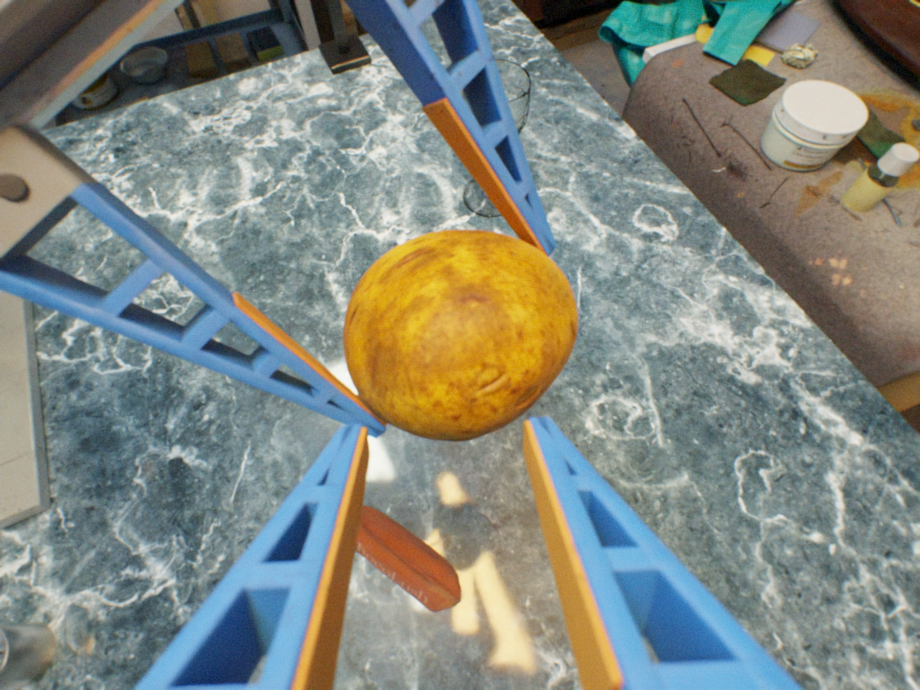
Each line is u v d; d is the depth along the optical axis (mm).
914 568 396
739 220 713
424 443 453
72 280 102
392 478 439
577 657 61
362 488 86
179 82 1269
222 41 1301
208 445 457
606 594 56
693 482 431
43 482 437
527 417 462
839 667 368
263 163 621
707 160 731
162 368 494
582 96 664
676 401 465
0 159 81
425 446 451
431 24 746
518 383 100
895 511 416
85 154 636
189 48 1291
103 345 508
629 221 564
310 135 642
